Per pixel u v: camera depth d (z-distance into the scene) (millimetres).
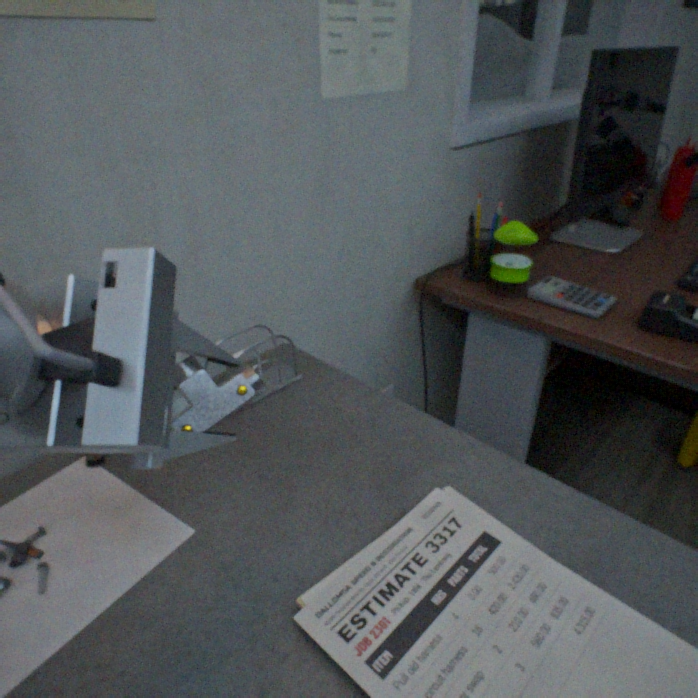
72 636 460
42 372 246
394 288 1130
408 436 690
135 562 525
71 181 585
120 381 219
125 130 608
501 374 1137
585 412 1929
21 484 620
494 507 584
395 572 496
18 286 246
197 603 487
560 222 1497
